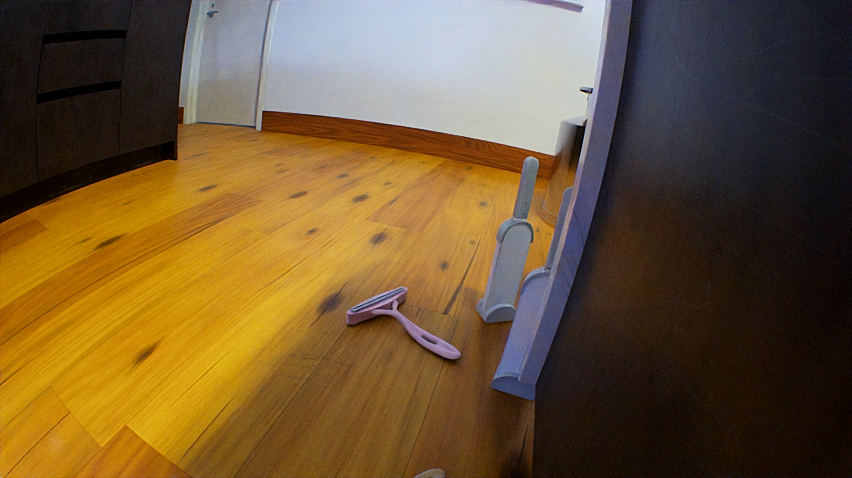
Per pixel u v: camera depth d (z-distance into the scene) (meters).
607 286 0.266
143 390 0.384
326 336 0.612
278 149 1.964
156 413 0.360
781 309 0.074
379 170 1.776
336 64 2.290
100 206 0.895
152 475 0.274
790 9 0.064
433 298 0.787
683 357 0.130
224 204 1.086
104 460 0.253
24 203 0.703
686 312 0.138
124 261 0.660
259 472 0.342
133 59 1.051
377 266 0.880
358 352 0.590
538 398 0.399
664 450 0.117
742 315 0.095
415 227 1.151
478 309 0.752
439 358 0.610
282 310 0.653
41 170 0.737
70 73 0.747
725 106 0.122
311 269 0.813
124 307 0.525
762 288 0.087
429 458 0.418
